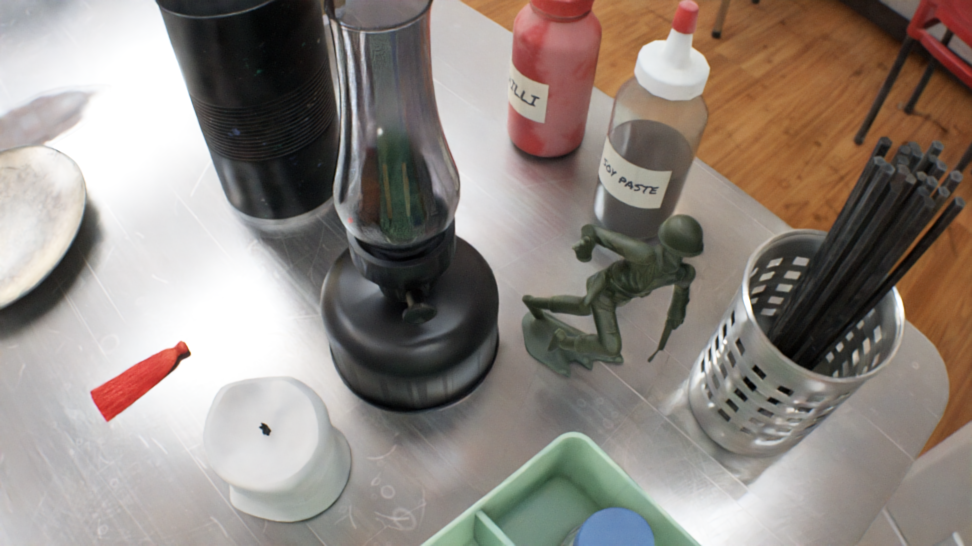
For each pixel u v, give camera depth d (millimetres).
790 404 372
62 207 538
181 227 541
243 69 414
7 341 478
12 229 532
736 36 1858
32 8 719
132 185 564
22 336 481
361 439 451
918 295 1401
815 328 365
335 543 413
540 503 427
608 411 466
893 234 288
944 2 1258
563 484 433
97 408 449
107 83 636
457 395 461
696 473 442
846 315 338
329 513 423
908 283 1418
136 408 456
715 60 1793
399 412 460
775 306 455
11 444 433
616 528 336
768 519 423
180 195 558
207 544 407
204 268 520
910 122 1707
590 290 405
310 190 526
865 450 448
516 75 526
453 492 434
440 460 445
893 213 286
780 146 1628
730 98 1713
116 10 705
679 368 484
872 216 288
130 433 445
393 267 369
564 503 427
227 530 413
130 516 413
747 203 566
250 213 536
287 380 394
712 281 523
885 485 433
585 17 480
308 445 372
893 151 1641
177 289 509
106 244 530
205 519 416
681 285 406
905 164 276
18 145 591
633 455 449
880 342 378
